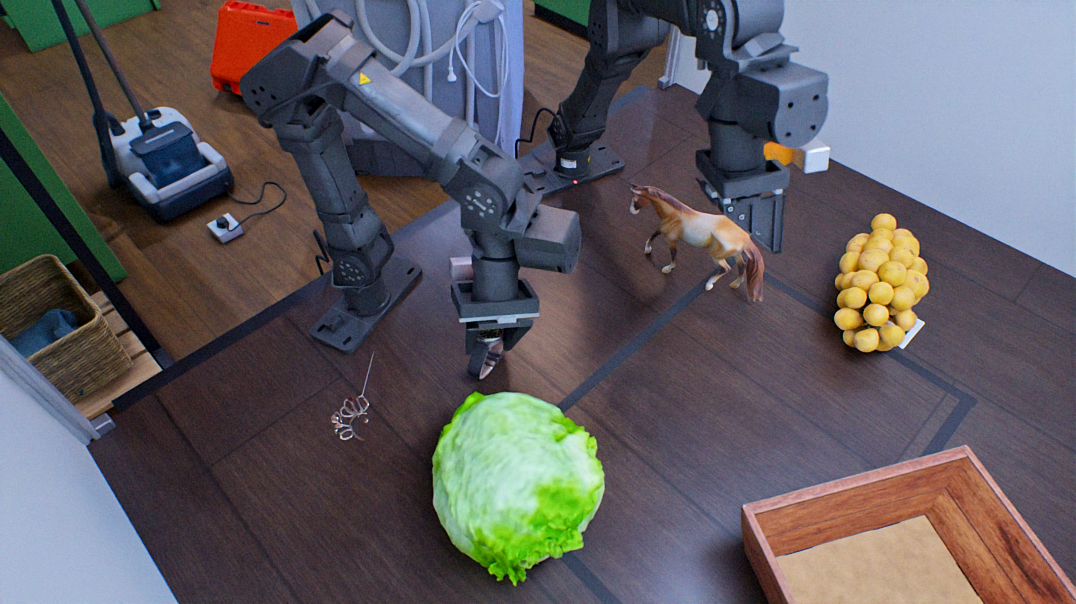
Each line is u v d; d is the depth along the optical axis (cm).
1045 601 66.0
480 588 74.0
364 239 86.6
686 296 101.8
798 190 117.9
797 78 60.1
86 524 61.2
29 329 165.0
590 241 109.7
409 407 89.2
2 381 68.9
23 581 40.2
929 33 100.2
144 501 80.8
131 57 284.5
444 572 75.1
